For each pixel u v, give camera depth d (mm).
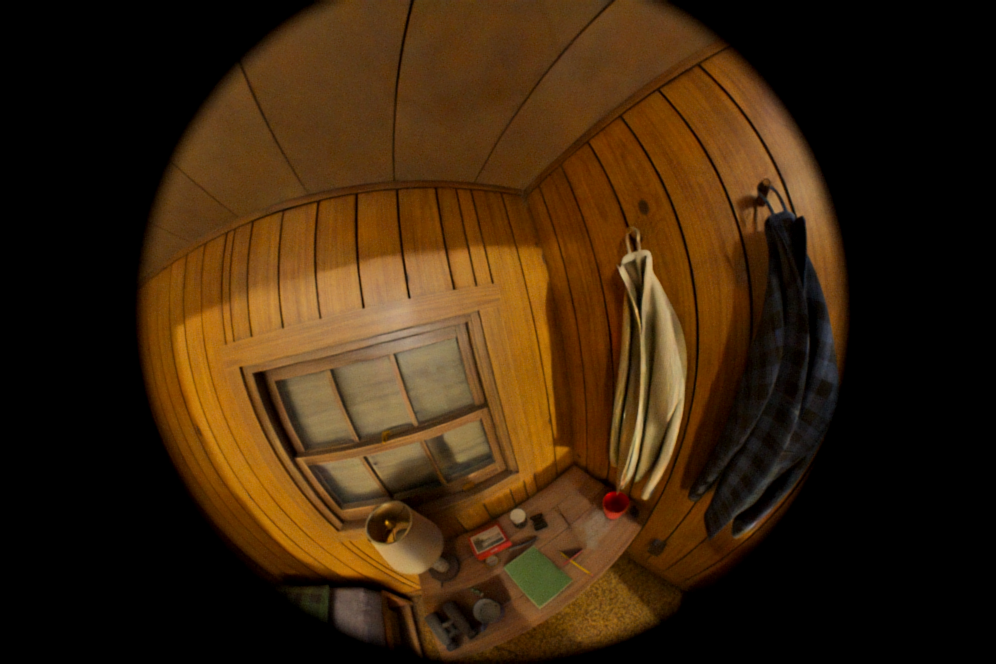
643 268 311
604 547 220
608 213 409
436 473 451
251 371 214
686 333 283
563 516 403
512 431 552
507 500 529
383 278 432
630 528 247
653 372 279
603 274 482
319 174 275
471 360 583
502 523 447
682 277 276
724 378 188
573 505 458
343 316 366
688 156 164
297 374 327
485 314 543
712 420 198
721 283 192
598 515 365
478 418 538
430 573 197
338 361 397
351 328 373
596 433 581
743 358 149
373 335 410
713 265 202
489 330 545
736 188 104
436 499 426
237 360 183
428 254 493
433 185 502
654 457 270
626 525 267
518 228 649
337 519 227
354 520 266
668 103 126
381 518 257
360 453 355
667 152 201
